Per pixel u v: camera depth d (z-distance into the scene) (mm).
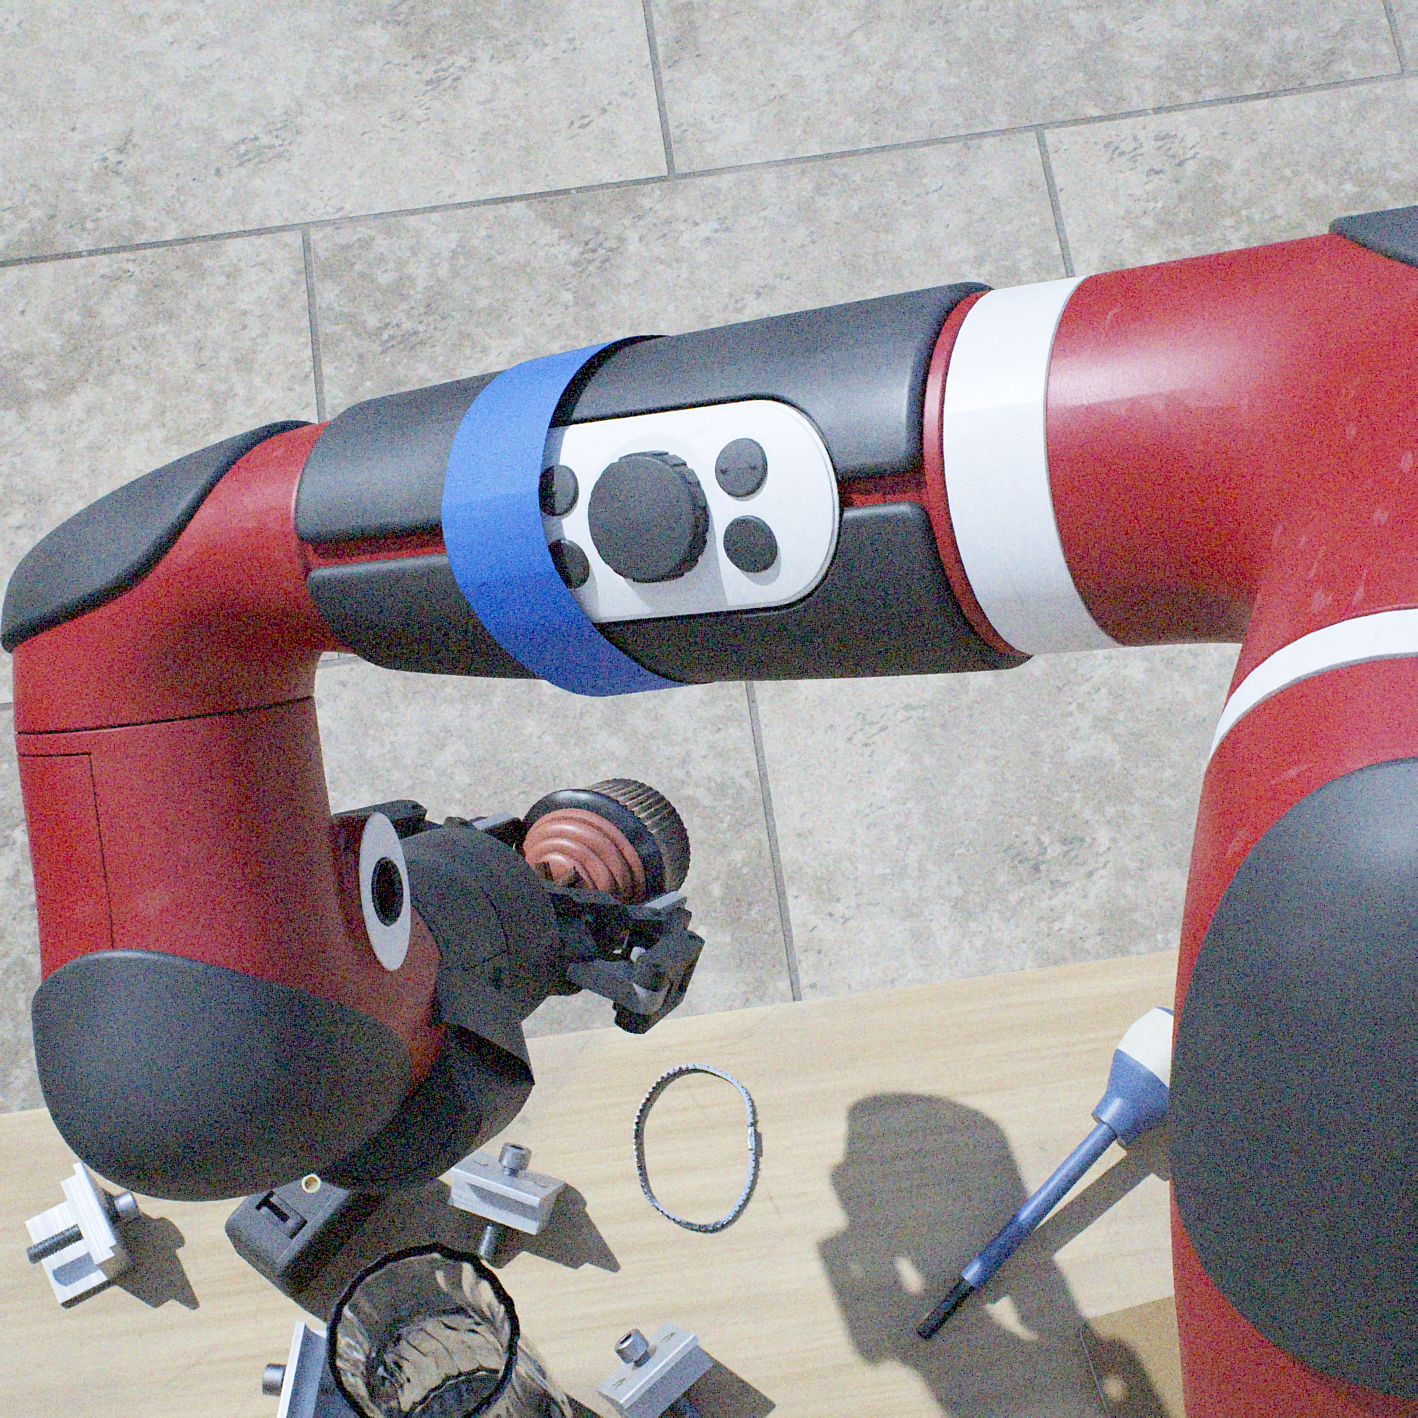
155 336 2363
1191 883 568
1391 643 542
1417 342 604
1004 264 2359
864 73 2449
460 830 1014
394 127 2445
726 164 2414
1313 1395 580
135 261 2396
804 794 2160
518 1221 1231
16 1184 1270
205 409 2331
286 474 779
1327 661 549
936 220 2381
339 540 763
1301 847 523
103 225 2413
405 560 752
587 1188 1258
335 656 2228
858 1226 1246
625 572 710
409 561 751
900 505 679
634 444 716
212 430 2322
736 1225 1248
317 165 2431
